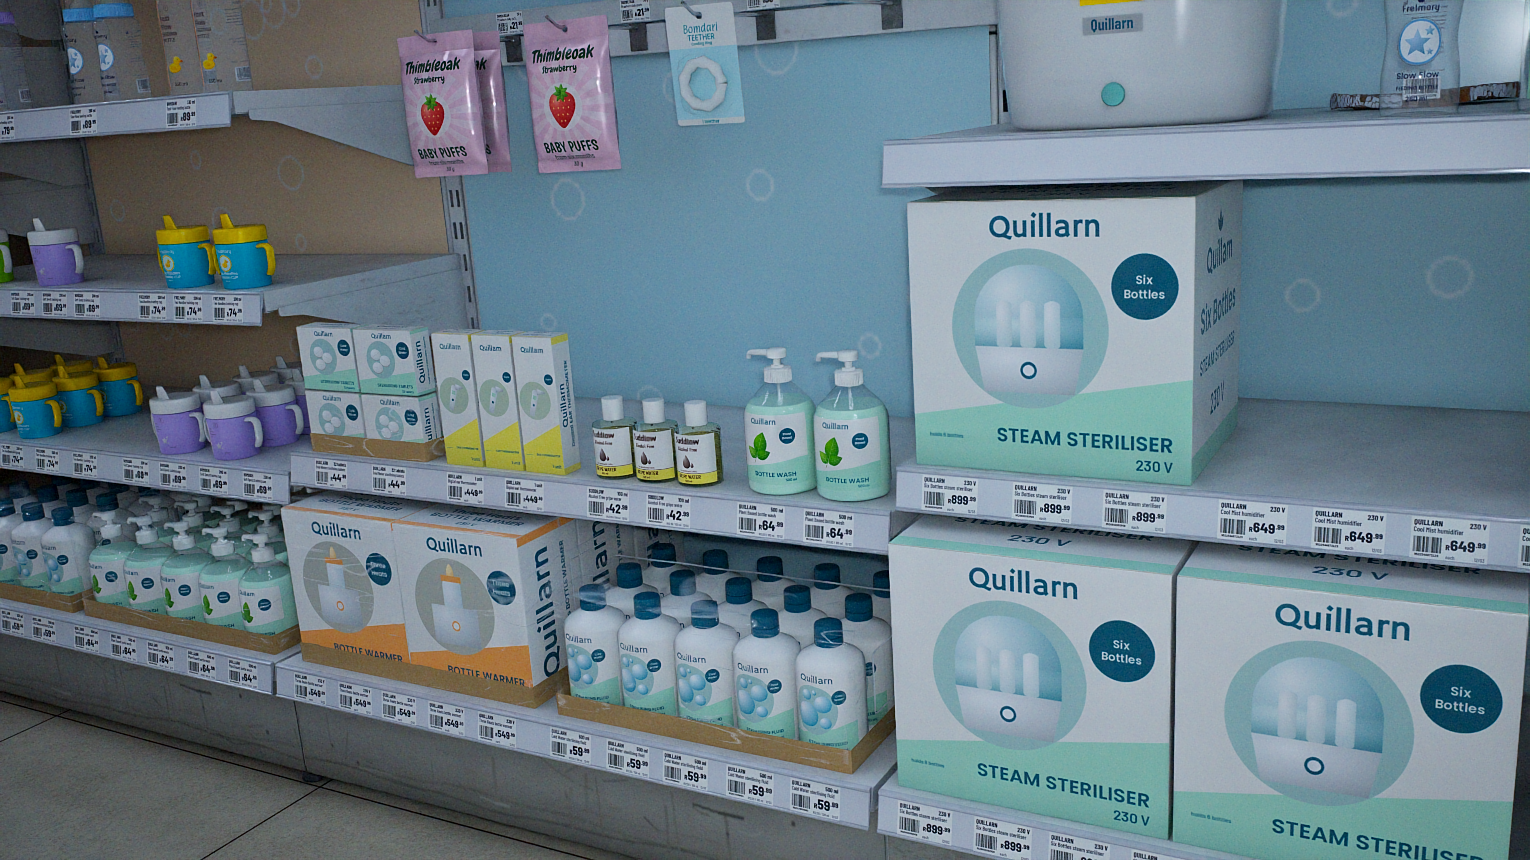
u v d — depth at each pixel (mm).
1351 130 1111
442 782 1777
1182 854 1261
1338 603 1153
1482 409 1473
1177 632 1230
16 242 2671
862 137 1746
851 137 1753
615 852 1655
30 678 2207
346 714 1837
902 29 1664
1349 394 1536
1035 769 1336
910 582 1352
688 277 1928
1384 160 1101
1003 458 1357
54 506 2244
